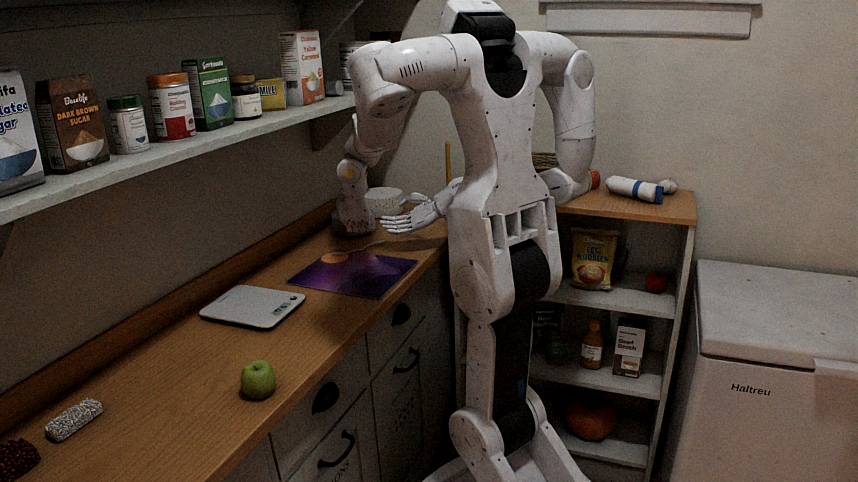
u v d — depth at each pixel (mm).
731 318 1316
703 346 1266
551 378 1809
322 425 1233
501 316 1105
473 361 1247
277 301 1349
